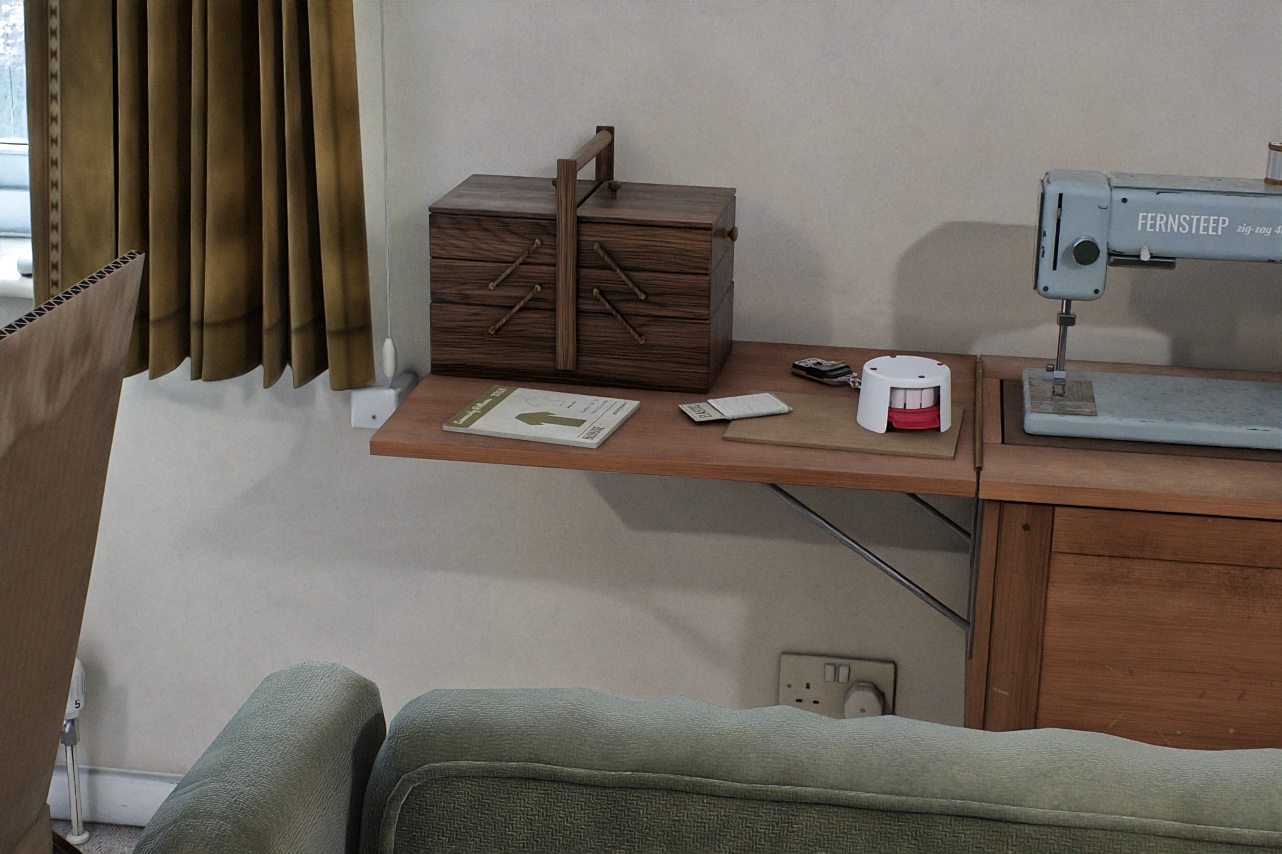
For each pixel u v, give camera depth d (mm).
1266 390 2231
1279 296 2382
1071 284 2135
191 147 2338
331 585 2697
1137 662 2068
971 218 2411
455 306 2295
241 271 2413
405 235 2530
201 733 2799
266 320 2383
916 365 2166
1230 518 2003
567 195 2219
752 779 861
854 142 2405
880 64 2372
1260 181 2138
